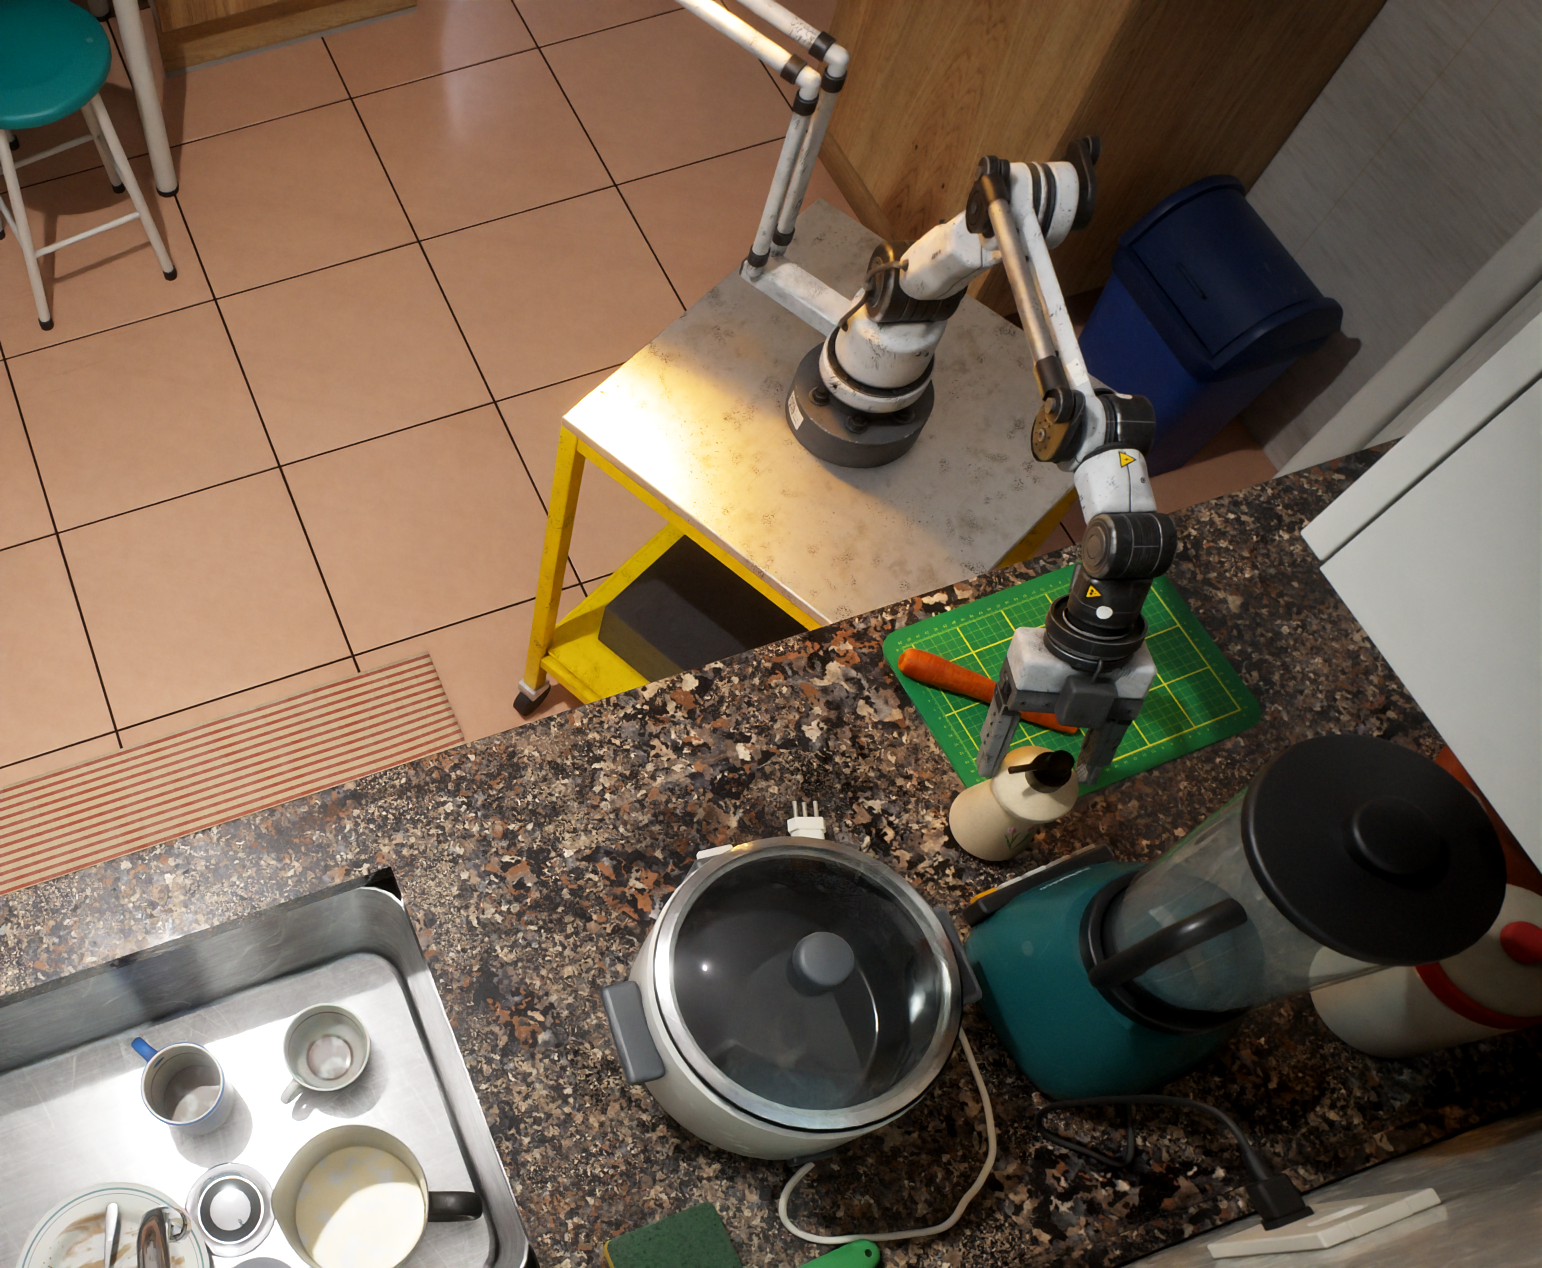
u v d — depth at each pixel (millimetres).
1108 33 1836
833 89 1314
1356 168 2084
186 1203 1296
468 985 1169
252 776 2225
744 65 2832
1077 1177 1095
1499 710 557
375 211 2701
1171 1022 981
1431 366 1386
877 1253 1064
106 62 2244
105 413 2525
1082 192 1080
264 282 2637
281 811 1236
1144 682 999
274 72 2857
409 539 2402
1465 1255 629
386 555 2390
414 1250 1206
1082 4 1863
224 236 2685
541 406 2507
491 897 1199
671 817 1224
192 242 2684
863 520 1486
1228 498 1340
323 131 2788
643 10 2902
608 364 2541
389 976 1379
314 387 2536
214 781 2223
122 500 2449
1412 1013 1044
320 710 2264
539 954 1178
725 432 1536
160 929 1195
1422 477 562
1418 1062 1124
